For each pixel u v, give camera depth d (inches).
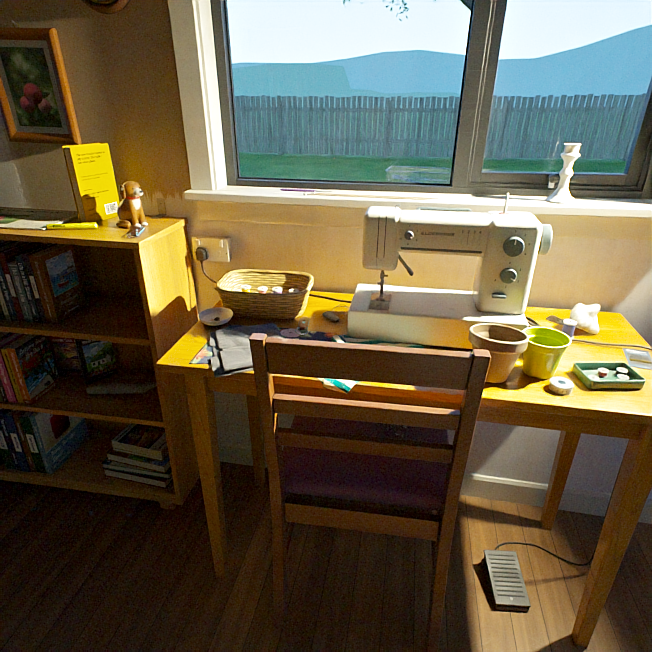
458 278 54.53
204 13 48.99
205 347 44.28
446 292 47.91
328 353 33.92
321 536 60.74
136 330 54.57
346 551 58.81
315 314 51.11
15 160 58.41
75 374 66.22
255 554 58.41
